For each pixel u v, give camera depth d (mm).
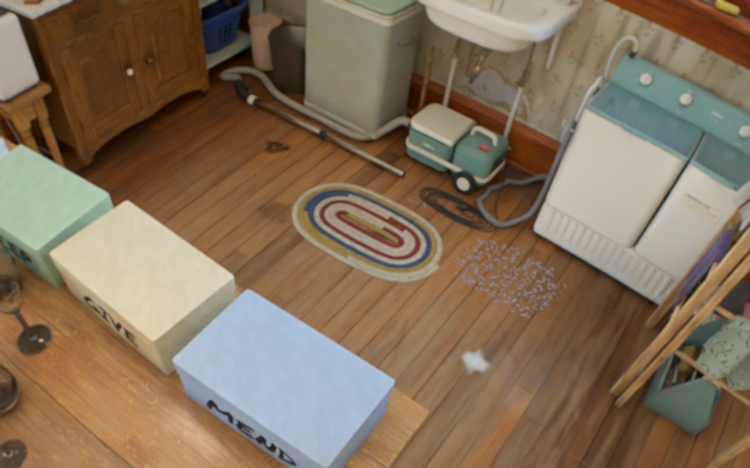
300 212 2259
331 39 2224
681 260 1952
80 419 943
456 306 2092
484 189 2436
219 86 2684
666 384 1940
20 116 1896
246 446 946
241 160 2404
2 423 926
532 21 1708
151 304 932
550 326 2086
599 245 2140
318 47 2295
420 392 1899
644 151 1751
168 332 916
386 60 2168
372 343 1980
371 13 2008
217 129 2505
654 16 1721
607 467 1819
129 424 947
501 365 1980
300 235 2204
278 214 2252
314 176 2384
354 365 904
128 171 2326
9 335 1014
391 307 2064
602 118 1759
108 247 987
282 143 2482
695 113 1797
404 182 2411
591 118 1783
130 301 932
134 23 2027
